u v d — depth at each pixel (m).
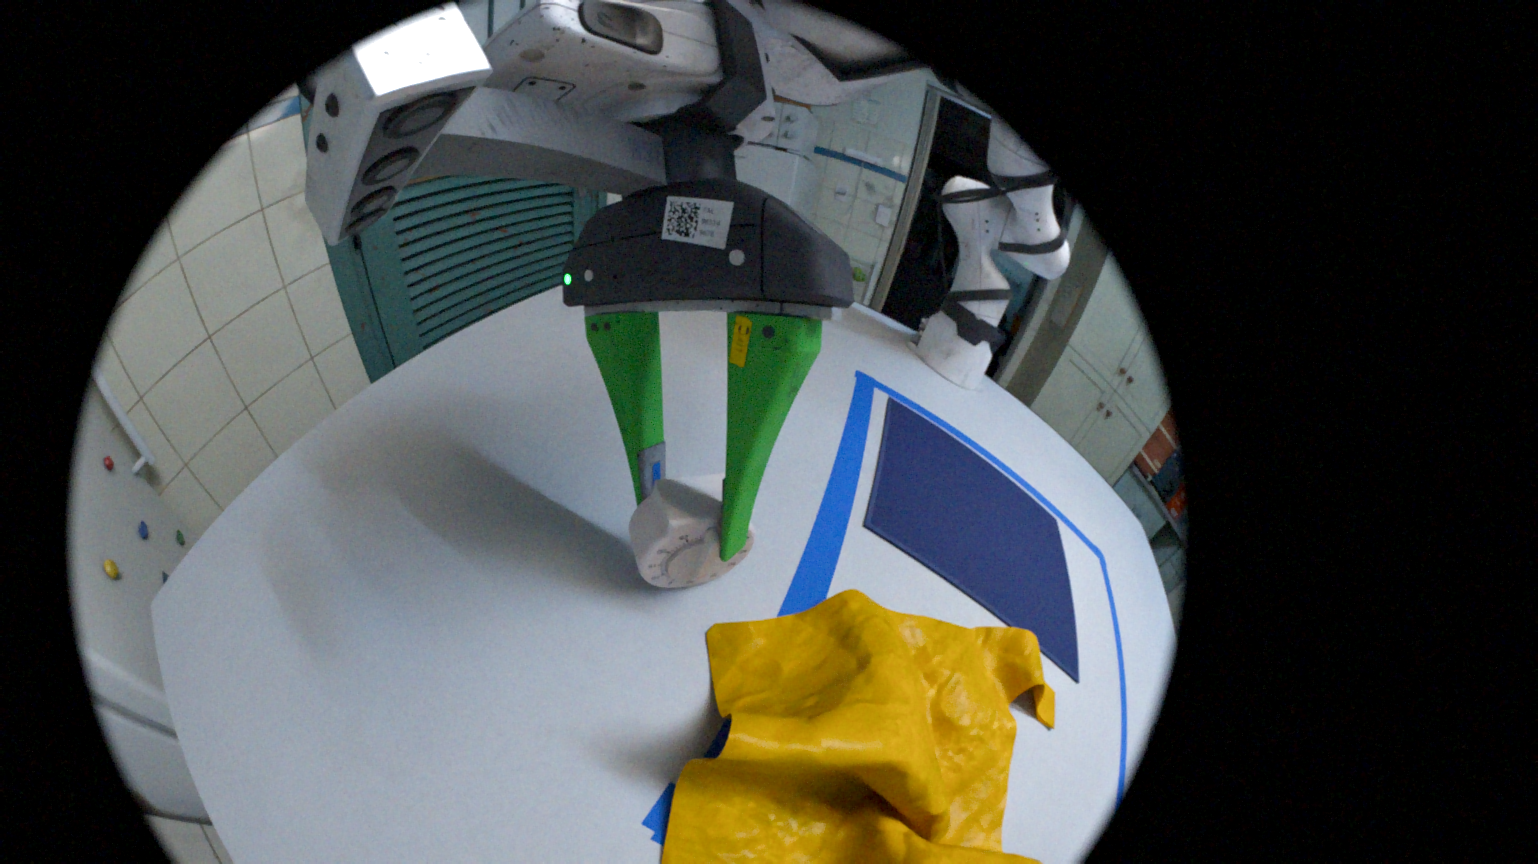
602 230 0.130
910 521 0.281
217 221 0.238
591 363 0.397
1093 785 0.108
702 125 0.083
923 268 1.866
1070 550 0.279
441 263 0.806
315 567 0.234
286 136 0.228
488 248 0.895
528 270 1.074
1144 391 0.490
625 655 0.215
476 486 0.286
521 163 0.075
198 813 0.187
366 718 0.178
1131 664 0.168
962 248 0.349
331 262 0.532
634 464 0.202
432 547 0.251
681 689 0.204
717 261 0.106
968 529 0.281
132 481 0.270
